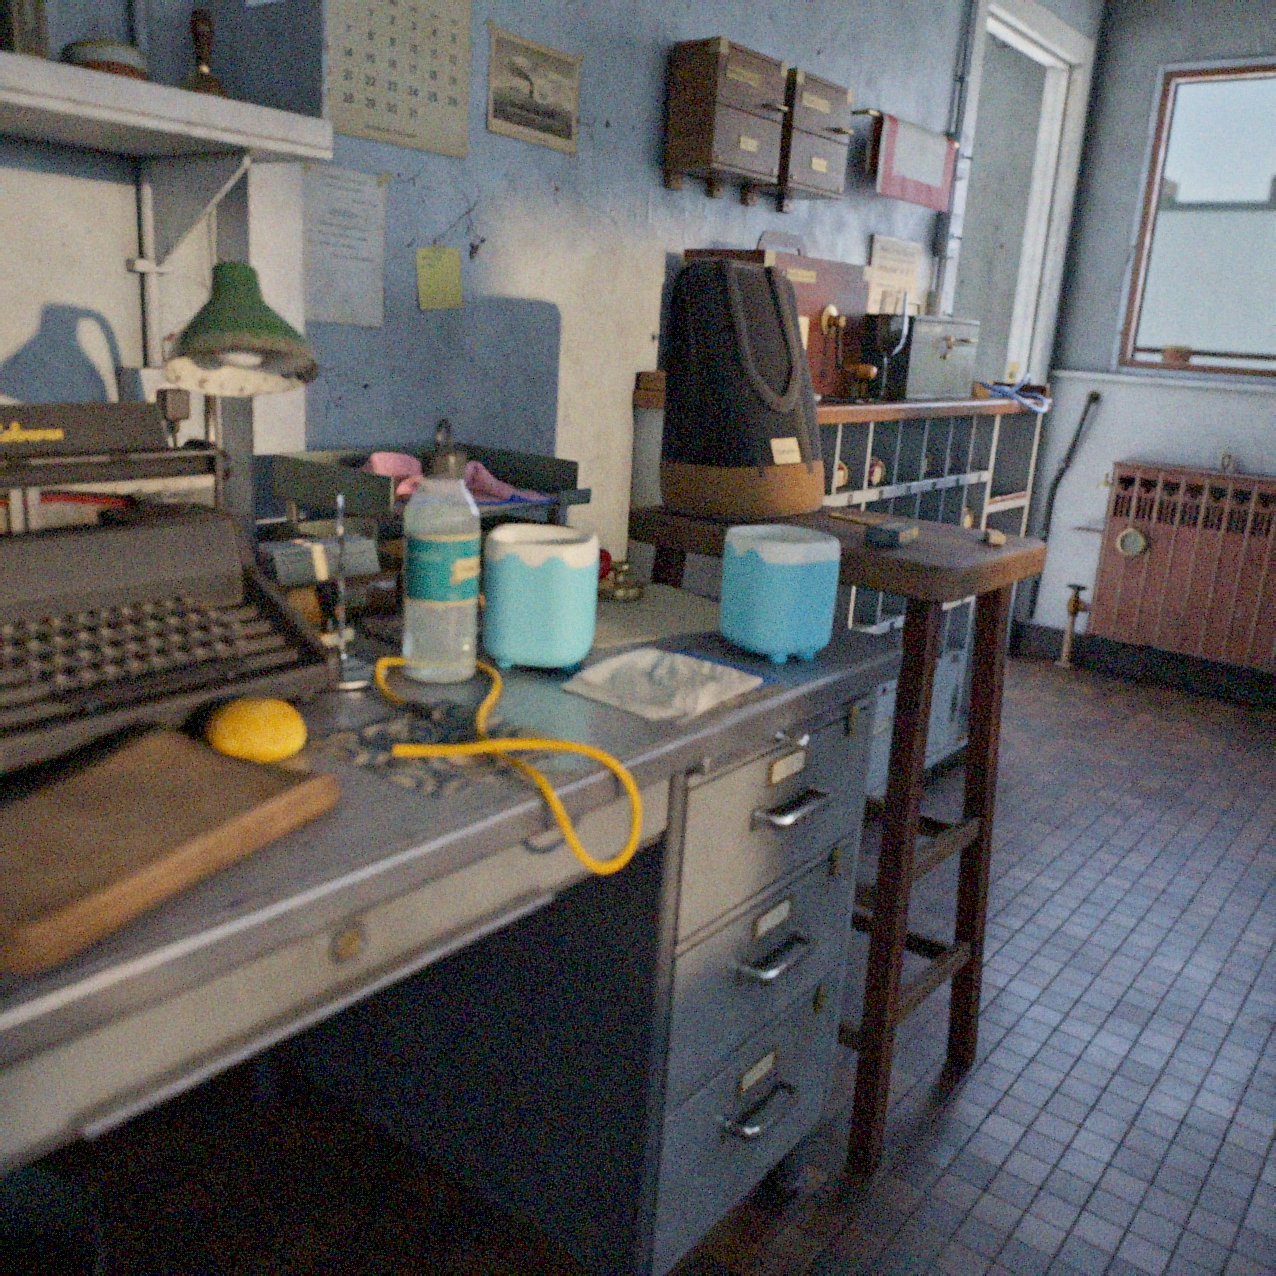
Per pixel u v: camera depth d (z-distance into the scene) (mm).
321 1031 1456
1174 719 3582
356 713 985
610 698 1059
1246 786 3056
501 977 1229
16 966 583
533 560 1085
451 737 941
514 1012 1225
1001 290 4042
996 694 1628
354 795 820
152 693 912
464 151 1789
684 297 1572
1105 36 3766
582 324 2088
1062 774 3057
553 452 2096
